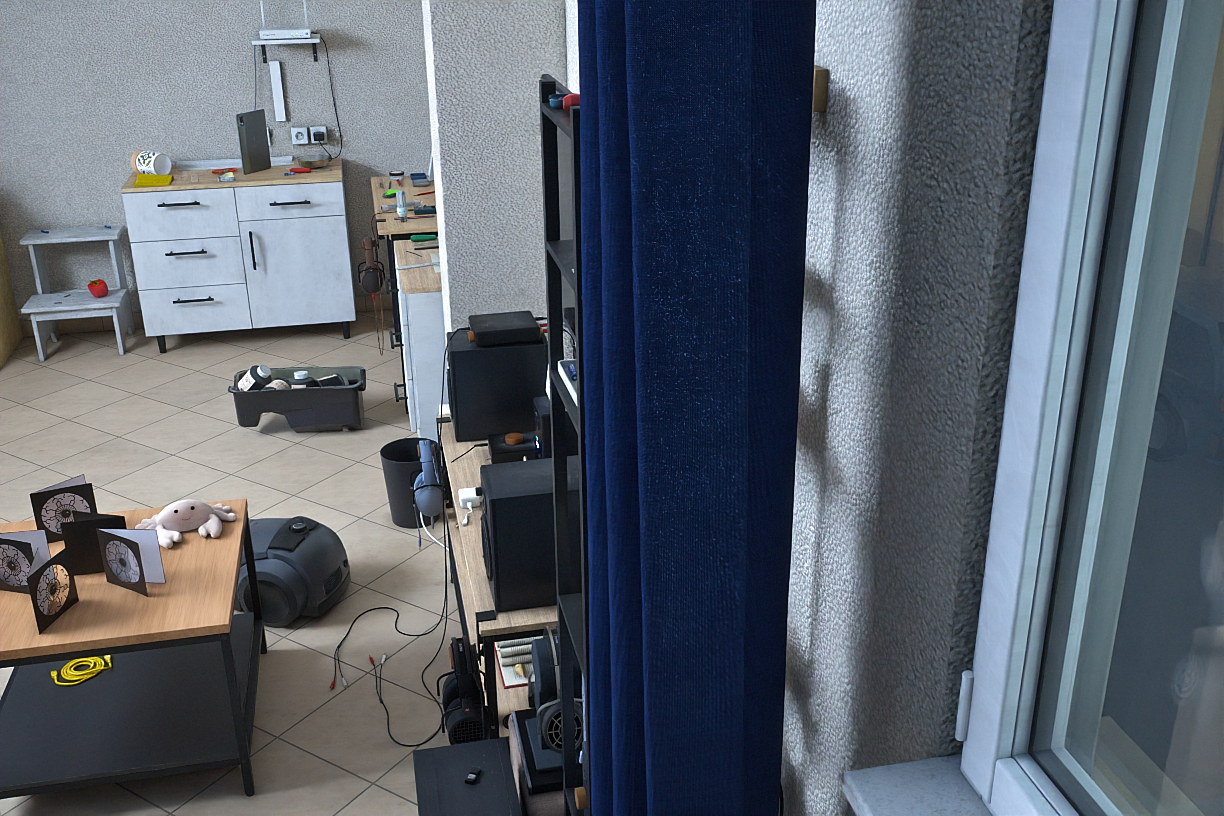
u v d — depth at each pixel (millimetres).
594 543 1441
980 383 1195
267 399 4416
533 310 3527
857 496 1533
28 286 5522
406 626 3313
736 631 1326
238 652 2995
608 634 1484
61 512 2826
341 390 4437
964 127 1178
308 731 2896
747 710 1428
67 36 5172
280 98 5425
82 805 2666
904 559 1410
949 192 1220
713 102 1102
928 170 1261
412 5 5420
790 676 1867
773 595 1391
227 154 5490
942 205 1237
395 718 2939
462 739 2398
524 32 3228
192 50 5297
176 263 5174
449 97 3250
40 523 2814
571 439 2789
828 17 1483
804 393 1689
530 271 3481
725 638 1326
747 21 1081
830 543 1643
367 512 3937
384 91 5533
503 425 3170
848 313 1507
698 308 1174
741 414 1227
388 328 5645
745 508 1269
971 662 1328
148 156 5192
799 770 1866
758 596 1373
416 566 3613
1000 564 1163
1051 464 1091
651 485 1242
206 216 5128
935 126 1237
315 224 5237
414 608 3397
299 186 5163
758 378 1266
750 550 1343
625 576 1364
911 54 1274
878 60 1355
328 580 3339
